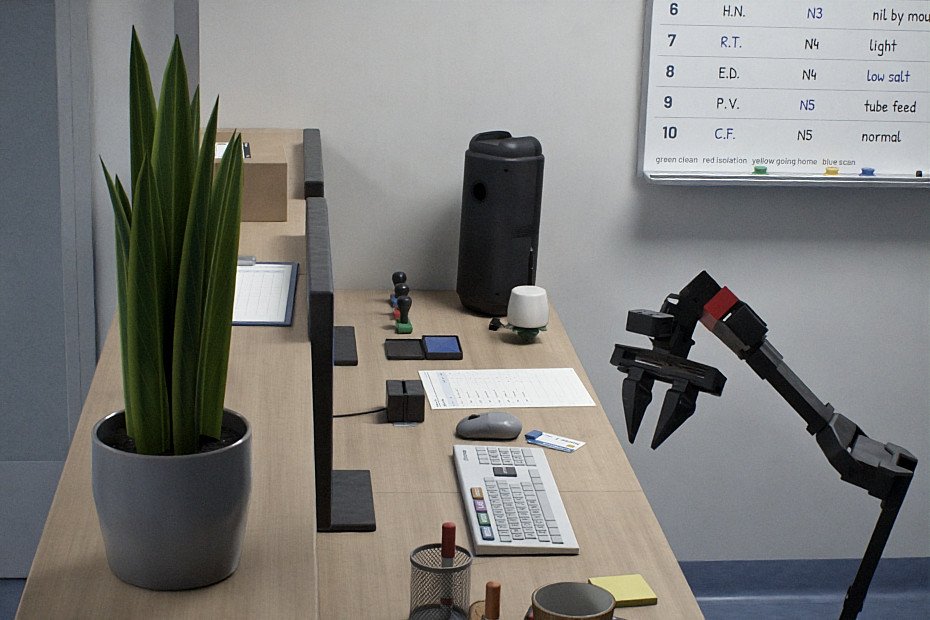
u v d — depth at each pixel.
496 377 3.310
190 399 1.587
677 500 4.079
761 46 3.775
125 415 1.645
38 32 3.770
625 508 2.736
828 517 4.128
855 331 4.000
